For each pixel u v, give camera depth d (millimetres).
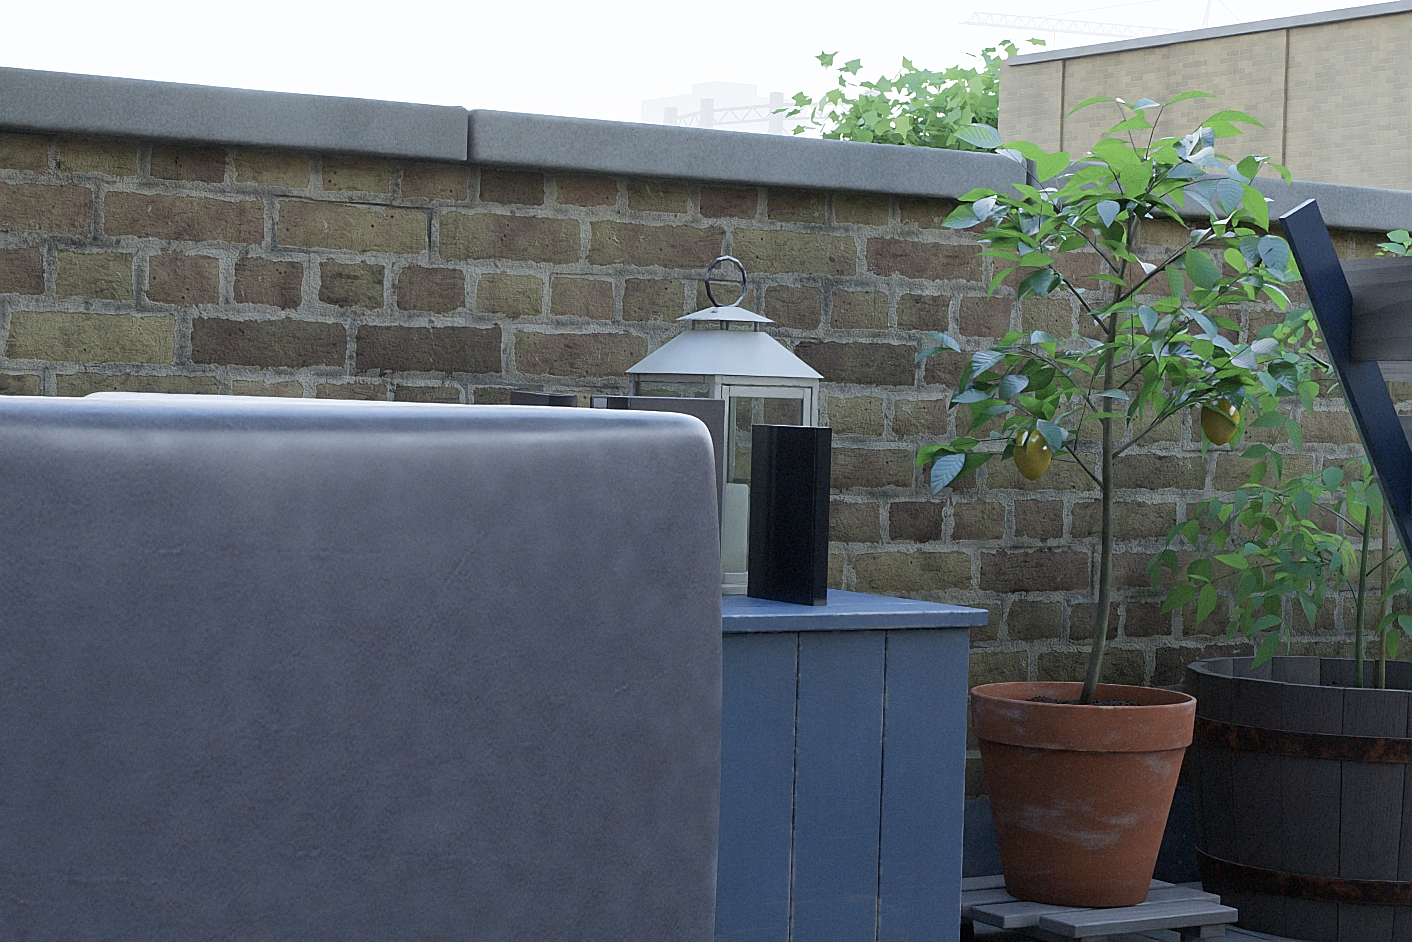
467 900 1643
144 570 1467
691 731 1788
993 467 4081
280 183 3475
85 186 3345
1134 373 3617
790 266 3880
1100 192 3561
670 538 1770
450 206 3603
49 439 1428
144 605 1466
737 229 3833
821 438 3241
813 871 3176
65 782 1431
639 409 3110
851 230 3935
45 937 1426
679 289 3789
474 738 1641
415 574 1608
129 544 1460
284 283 3484
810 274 3900
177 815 1484
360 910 1583
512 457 1669
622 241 3737
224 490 1508
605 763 1725
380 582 1588
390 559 1594
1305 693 3807
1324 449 4434
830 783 3183
